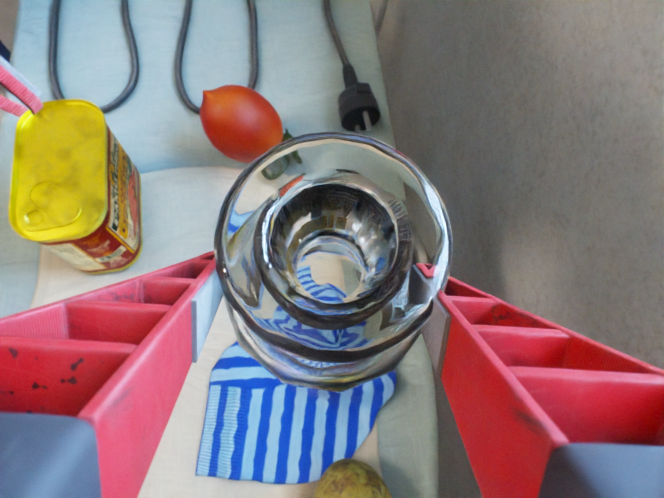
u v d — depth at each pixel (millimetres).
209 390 335
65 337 78
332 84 438
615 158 387
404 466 331
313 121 423
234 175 396
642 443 68
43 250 364
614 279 396
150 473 318
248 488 318
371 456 331
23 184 297
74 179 300
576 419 67
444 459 877
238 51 443
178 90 418
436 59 806
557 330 81
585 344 78
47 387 63
